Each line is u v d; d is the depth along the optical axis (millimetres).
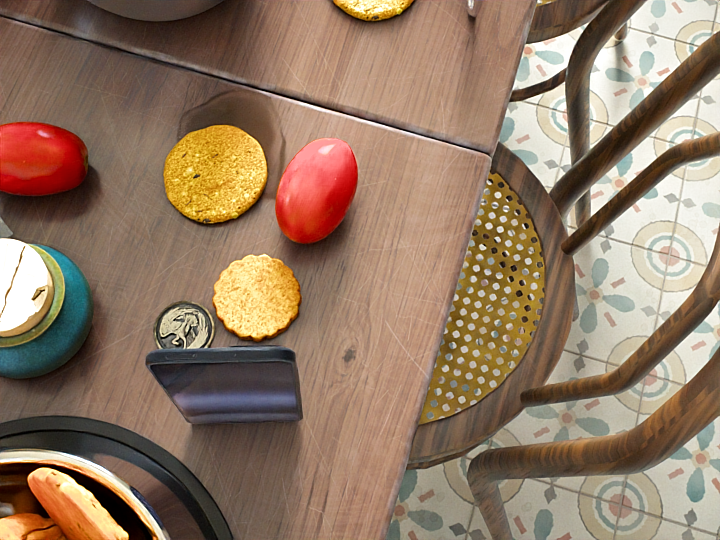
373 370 631
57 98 700
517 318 966
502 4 742
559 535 1330
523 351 953
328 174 630
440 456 922
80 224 664
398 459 610
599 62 1617
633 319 1450
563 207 1041
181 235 663
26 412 615
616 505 1349
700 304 640
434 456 914
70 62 711
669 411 591
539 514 1340
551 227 1000
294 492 601
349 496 601
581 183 986
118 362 629
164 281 650
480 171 688
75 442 584
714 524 1342
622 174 1540
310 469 607
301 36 726
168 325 637
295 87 709
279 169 683
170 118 697
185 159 676
